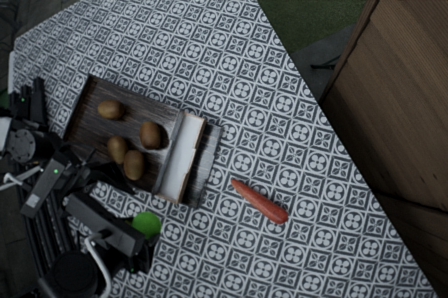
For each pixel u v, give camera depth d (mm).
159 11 761
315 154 585
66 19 738
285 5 1770
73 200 242
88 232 443
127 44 703
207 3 779
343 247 480
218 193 532
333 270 453
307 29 1686
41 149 291
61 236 405
